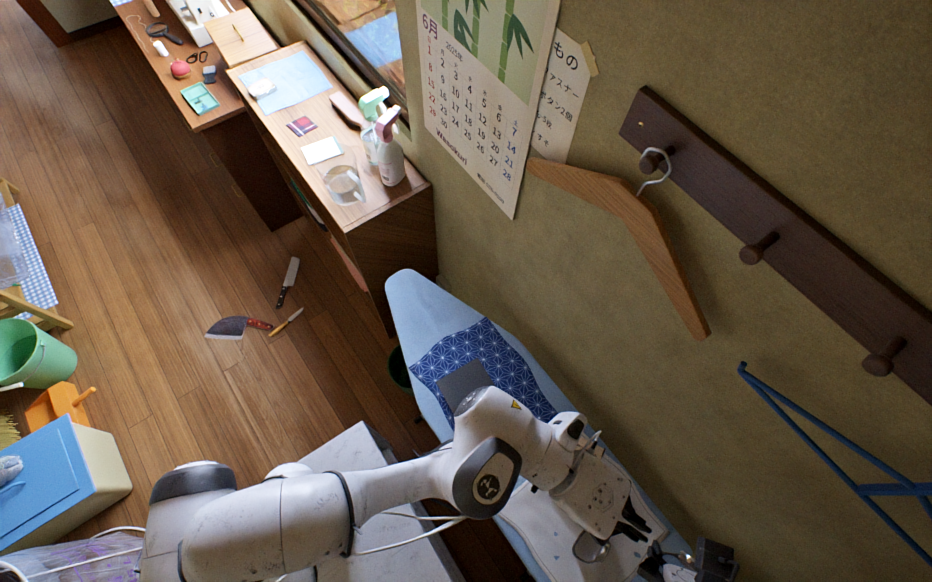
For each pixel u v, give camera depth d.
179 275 2.108
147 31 1.758
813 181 0.415
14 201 2.254
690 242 0.583
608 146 0.610
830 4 0.335
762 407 0.643
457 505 0.583
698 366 0.715
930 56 0.306
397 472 0.662
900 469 0.509
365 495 0.607
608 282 0.798
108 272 2.102
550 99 0.654
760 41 0.387
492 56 0.704
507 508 1.025
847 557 0.670
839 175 0.394
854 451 0.506
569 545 0.997
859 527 0.614
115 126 2.494
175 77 1.672
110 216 2.236
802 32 0.359
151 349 1.948
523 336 1.353
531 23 0.595
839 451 0.569
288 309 2.054
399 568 1.132
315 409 1.863
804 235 0.436
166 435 1.797
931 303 0.389
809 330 0.507
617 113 0.565
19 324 1.760
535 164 0.716
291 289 2.098
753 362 0.608
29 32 2.804
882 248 0.398
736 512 0.872
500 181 0.908
